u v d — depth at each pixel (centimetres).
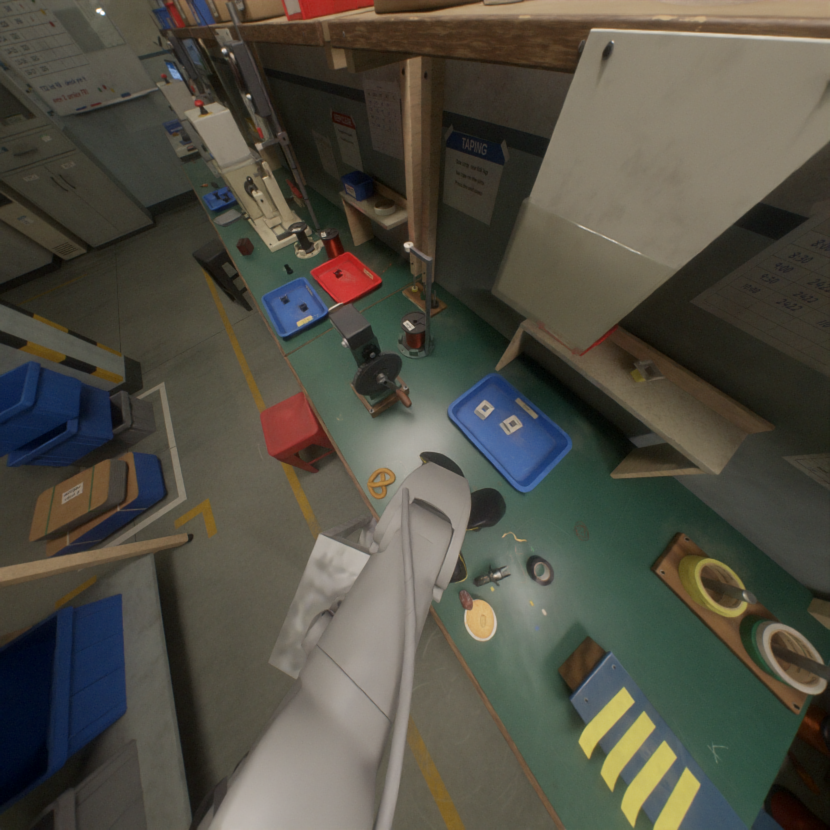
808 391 29.5
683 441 35.6
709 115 13.1
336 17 34.3
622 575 44.9
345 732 9.3
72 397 118.3
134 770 72.0
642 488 51.5
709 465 33.7
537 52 17.4
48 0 183.5
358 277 92.9
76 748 67.0
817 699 49.0
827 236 22.7
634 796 29.5
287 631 48.8
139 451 147.5
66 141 216.6
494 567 47.3
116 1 199.9
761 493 40.3
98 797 64.1
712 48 11.9
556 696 38.3
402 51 25.8
